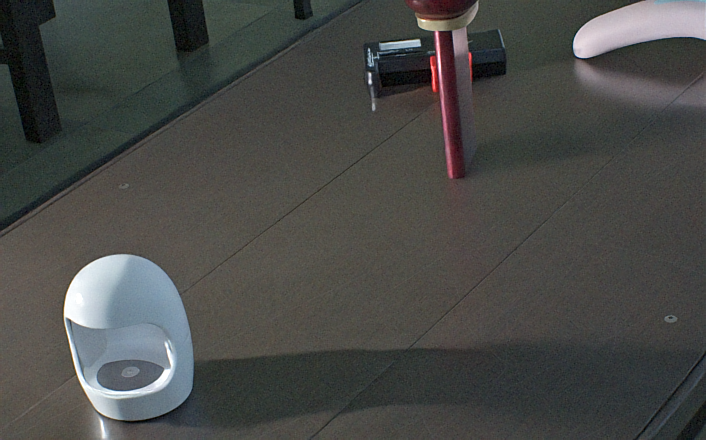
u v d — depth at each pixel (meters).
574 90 1.212
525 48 1.290
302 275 1.015
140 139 2.566
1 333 0.990
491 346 0.924
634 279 0.971
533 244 1.019
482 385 0.891
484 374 0.900
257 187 1.126
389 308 0.971
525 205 1.065
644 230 1.020
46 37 3.400
